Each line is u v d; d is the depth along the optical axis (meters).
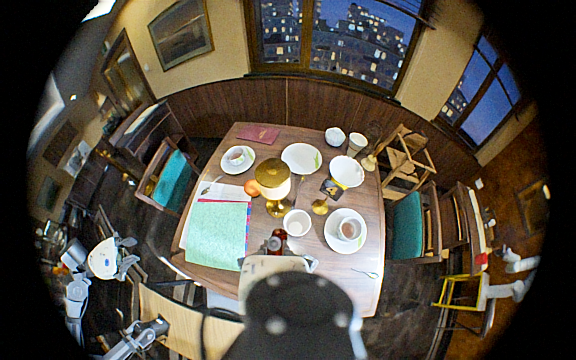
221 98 1.092
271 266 0.163
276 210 0.486
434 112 0.610
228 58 0.718
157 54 0.477
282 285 0.060
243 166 0.588
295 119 1.219
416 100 0.634
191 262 0.384
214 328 0.241
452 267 0.714
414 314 0.575
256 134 0.695
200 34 0.459
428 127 0.753
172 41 0.427
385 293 0.812
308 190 0.544
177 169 0.656
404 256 0.440
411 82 0.537
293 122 1.257
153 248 0.970
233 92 1.026
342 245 0.424
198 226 0.451
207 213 0.480
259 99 1.078
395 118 0.868
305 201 0.521
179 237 0.428
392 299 0.759
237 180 0.566
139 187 0.406
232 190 0.541
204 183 0.557
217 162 0.617
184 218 0.472
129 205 1.202
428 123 0.722
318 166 0.585
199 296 0.809
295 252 0.428
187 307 0.274
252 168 0.597
